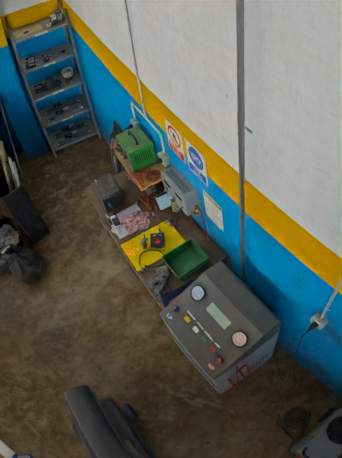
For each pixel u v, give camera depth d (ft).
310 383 6.415
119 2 7.157
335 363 5.380
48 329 7.248
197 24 4.886
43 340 6.904
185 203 7.147
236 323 5.290
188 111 6.135
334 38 3.097
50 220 10.729
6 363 5.946
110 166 13.272
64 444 4.334
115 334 7.506
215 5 4.387
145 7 6.131
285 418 5.575
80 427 4.295
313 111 3.627
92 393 5.122
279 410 5.796
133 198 8.774
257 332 5.067
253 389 6.346
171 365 6.876
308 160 3.958
